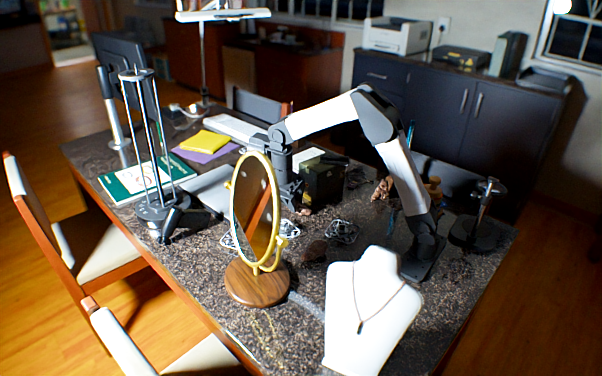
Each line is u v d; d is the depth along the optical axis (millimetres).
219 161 1308
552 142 2181
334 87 3177
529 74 1991
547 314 1588
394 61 2320
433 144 2355
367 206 1073
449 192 1145
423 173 1190
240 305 751
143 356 559
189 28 3902
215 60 3781
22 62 5537
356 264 603
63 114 3811
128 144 1420
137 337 1481
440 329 702
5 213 2210
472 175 1082
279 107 1619
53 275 1763
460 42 2363
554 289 1722
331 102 763
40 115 3801
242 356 745
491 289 1737
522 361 1384
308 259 852
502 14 2100
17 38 5329
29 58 5596
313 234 956
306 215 1029
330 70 3041
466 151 2208
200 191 1103
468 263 866
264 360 643
